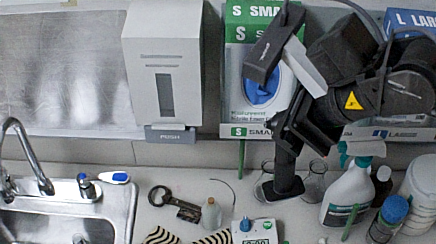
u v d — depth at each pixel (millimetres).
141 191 1117
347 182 944
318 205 1093
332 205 983
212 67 955
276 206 1093
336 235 1042
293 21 606
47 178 1087
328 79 575
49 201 1089
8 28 885
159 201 1100
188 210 1072
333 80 570
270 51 574
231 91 892
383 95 521
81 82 991
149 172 1152
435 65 490
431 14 812
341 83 565
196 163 1150
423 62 488
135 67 803
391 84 505
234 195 1110
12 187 1082
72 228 1107
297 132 622
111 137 1089
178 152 1122
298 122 625
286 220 1069
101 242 1142
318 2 834
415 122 939
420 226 996
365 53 542
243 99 906
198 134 1097
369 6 834
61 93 1016
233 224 1017
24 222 1105
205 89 999
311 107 631
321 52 556
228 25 783
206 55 933
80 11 858
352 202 971
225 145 1098
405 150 1098
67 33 896
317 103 622
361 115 584
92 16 867
